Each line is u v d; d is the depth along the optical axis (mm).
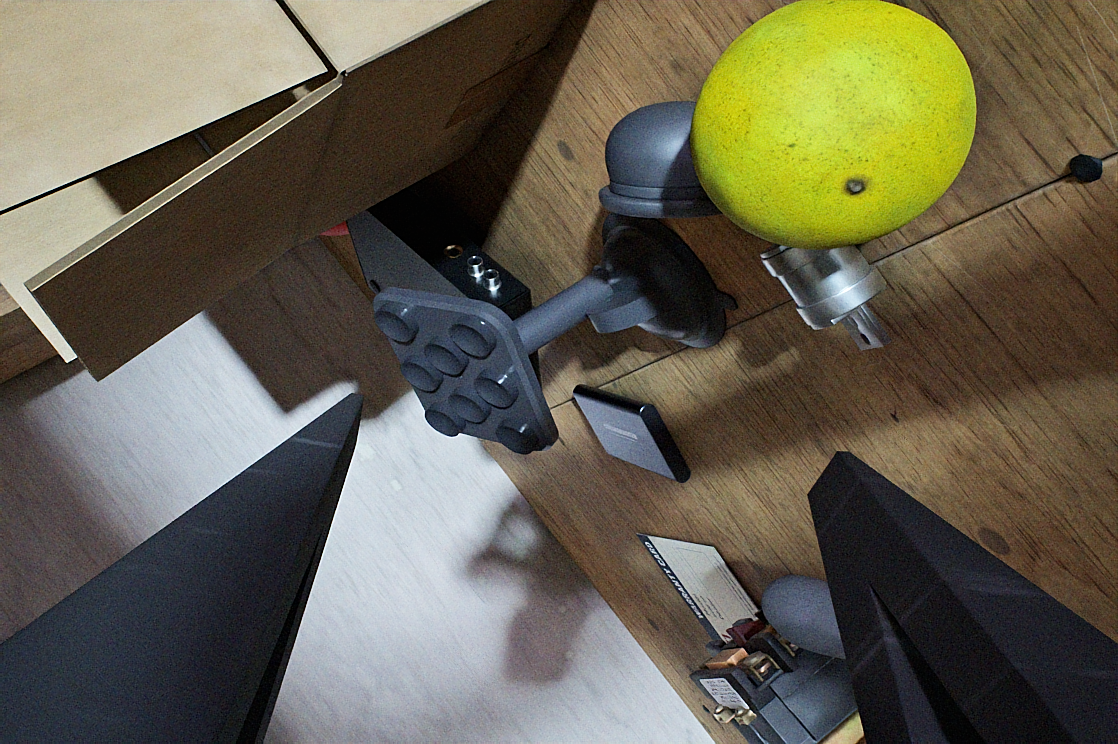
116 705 80
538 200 561
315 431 119
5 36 305
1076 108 281
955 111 275
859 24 272
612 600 949
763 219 291
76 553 884
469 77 427
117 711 79
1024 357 351
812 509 142
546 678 958
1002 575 116
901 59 268
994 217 324
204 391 931
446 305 453
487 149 571
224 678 84
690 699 946
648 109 381
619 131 381
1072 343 332
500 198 597
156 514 903
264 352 950
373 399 966
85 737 77
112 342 448
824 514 139
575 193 523
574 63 452
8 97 302
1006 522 415
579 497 834
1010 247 327
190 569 95
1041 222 312
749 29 292
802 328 440
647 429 608
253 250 479
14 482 882
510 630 958
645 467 648
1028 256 323
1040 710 99
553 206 551
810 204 280
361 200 531
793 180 276
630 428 628
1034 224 314
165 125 315
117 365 501
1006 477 398
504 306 596
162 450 914
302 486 109
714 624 758
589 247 547
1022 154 303
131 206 532
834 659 573
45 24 310
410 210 645
